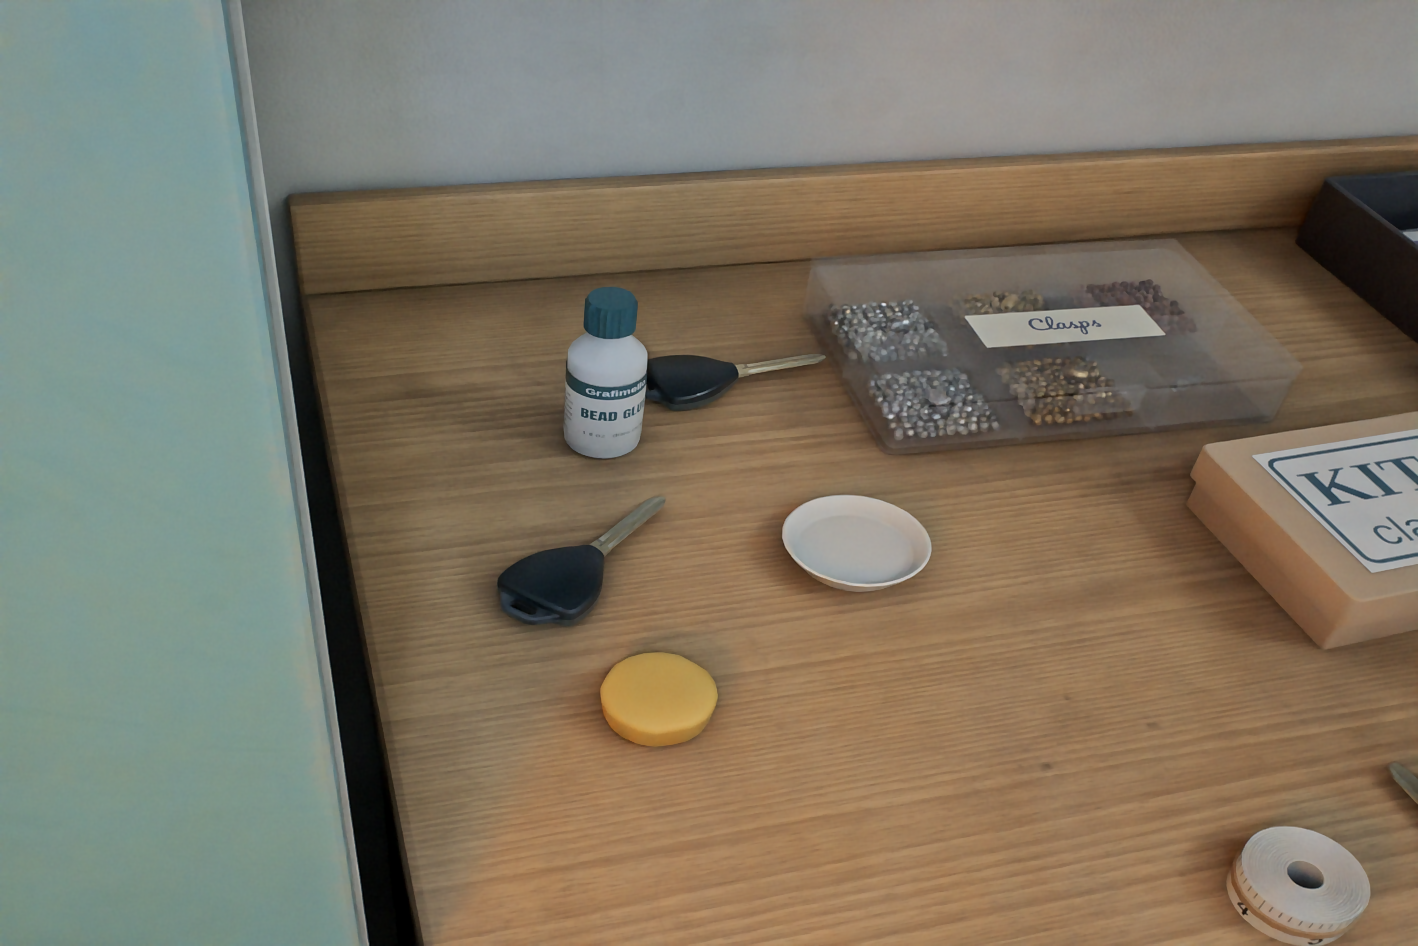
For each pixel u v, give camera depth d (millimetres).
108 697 276
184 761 296
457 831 488
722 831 497
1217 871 502
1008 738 542
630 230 755
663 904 473
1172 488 670
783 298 770
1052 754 537
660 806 503
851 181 770
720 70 718
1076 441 692
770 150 760
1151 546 636
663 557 603
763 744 529
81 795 296
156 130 197
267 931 352
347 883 347
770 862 489
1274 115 835
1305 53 808
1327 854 493
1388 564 583
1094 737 546
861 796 514
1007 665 571
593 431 636
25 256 205
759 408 691
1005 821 511
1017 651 578
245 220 210
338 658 964
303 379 788
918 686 558
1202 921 485
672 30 695
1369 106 850
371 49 662
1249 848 492
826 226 787
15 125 191
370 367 690
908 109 765
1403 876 507
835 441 676
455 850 482
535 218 734
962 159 792
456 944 455
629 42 694
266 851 328
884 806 512
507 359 705
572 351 620
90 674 270
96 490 239
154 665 273
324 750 306
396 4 650
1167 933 480
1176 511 657
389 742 516
